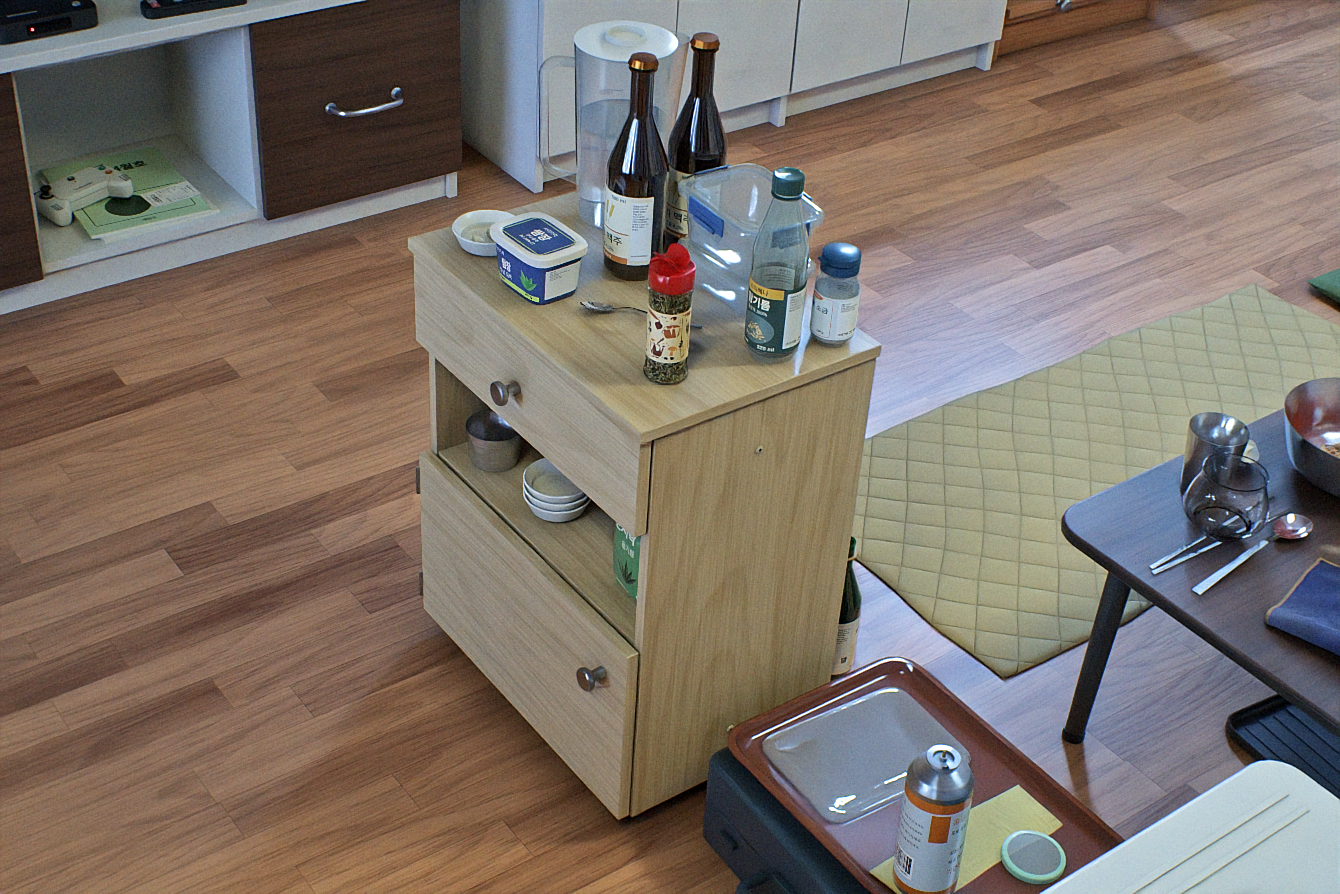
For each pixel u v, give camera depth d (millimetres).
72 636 2335
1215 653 2435
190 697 2256
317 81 3065
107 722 2212
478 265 2015
